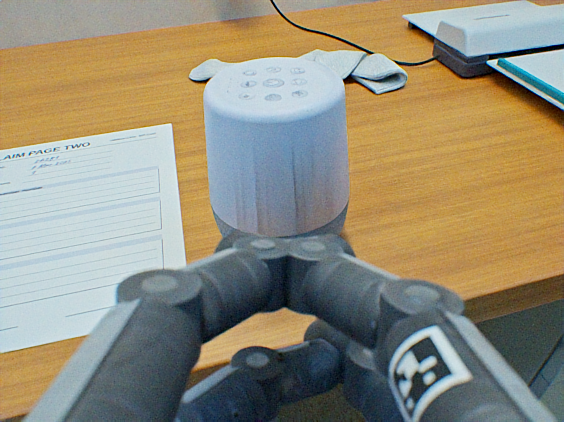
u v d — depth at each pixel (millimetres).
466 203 380
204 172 432
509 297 317
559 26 568
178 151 464
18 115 546
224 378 119
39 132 510
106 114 537
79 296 317
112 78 622
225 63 629
